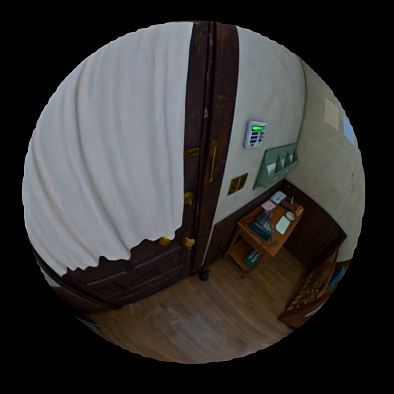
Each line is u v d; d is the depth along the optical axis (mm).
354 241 458
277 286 1227
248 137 572
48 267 250
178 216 591
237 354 425
